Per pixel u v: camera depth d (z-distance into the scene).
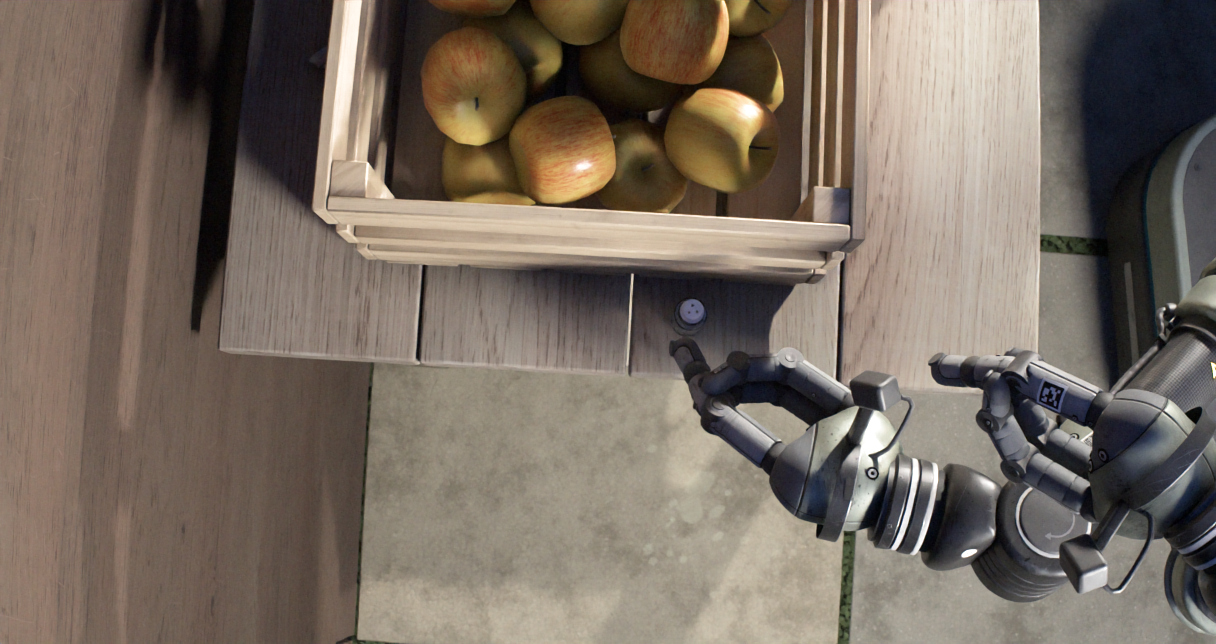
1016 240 0.982
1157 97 1.816
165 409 0.944
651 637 1.741
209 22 0.980
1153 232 1.599
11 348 0.679
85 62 0.744
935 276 0.979
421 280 0.979
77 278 0.756
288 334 0.972
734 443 0.856
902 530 0.813
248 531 1.192
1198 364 0.854
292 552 1.357
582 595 1.745
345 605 1.673
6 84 0.634
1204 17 1.829
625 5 0.887
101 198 0.801
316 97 0.989
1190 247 1.534
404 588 1.744
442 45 0.866
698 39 0.854
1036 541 0.790
